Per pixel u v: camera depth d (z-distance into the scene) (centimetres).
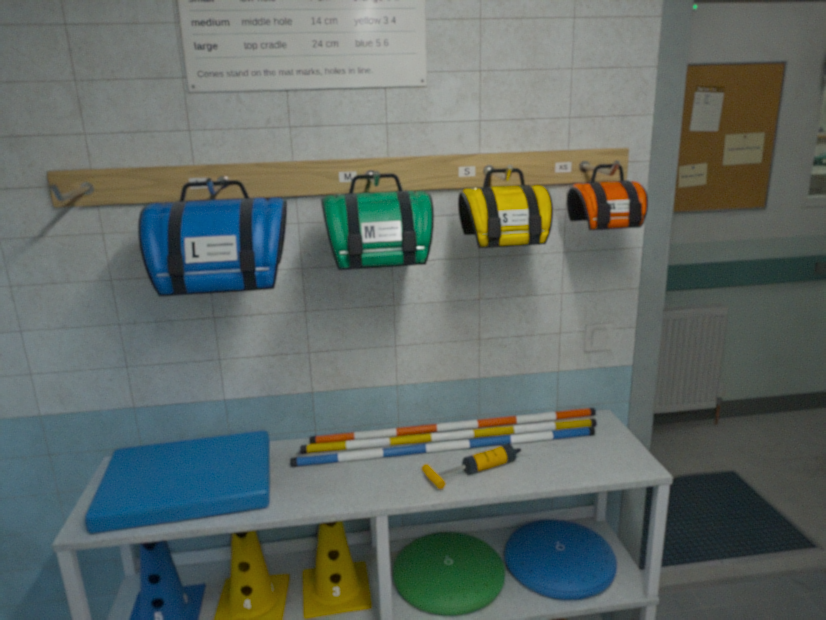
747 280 345.4
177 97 159.9
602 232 186.7
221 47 157.3
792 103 321.2
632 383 202.7
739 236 339.3
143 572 170.0
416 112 169.1
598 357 199.0
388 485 167.0
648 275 192.1
